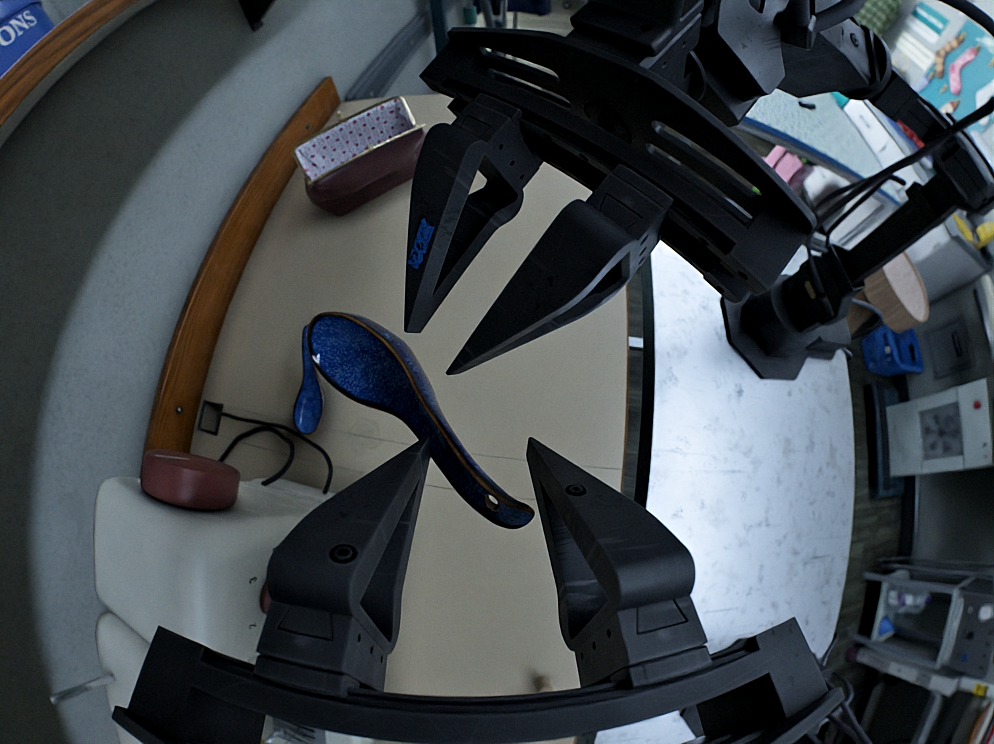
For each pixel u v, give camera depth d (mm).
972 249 530
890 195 806
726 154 67
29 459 133
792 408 447
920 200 152
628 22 57
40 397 153
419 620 333
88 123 136
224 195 398
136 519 116
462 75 98
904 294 787
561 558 95
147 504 125
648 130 84
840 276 300
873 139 907
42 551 125
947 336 862
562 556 95
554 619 333
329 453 390
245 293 458
